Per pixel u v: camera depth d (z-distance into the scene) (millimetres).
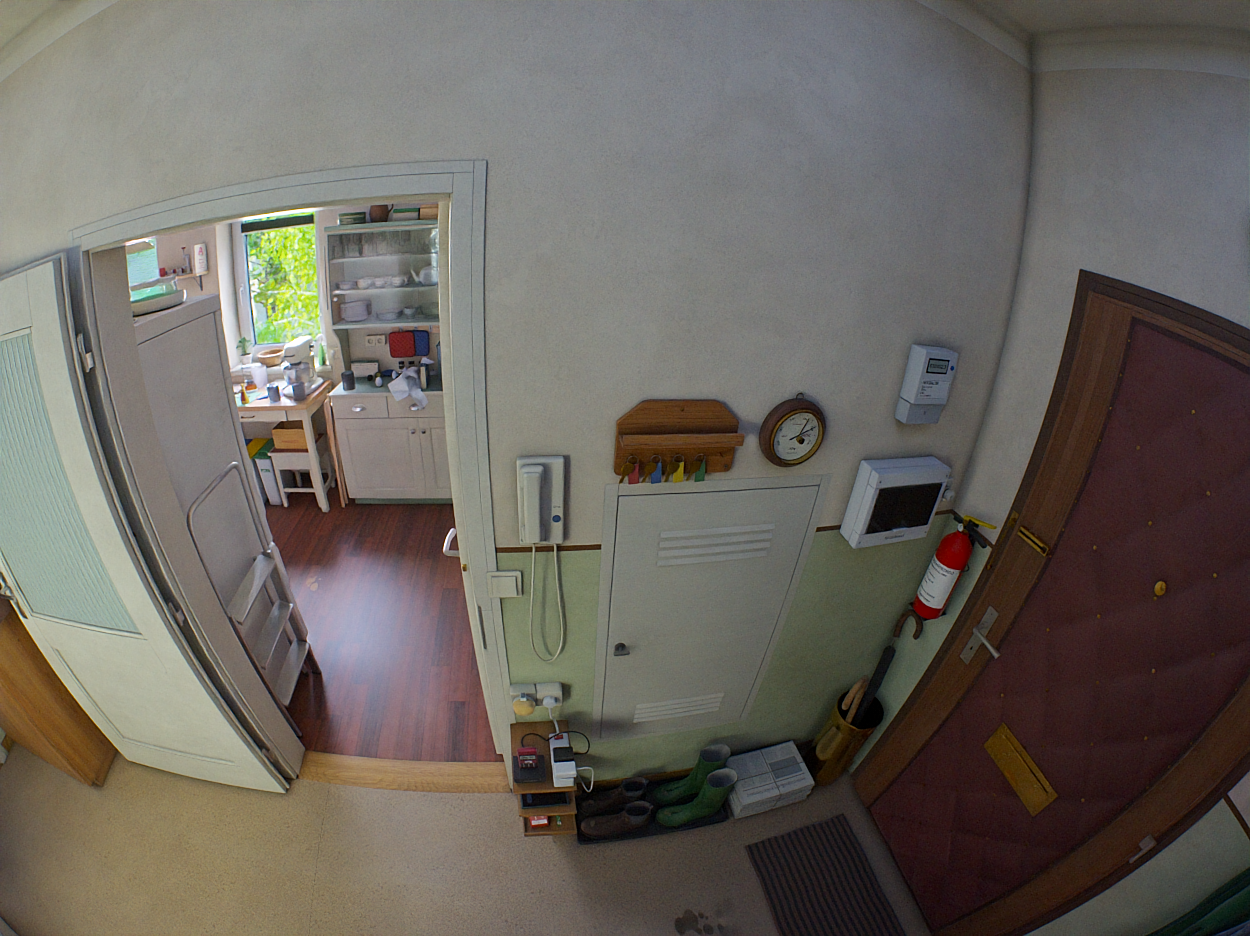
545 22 655
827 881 1186
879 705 1510
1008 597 1034
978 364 1103
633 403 979
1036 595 932
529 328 883
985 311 1040
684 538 1139
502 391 922
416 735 1735
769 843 1370
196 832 975
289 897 912
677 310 916
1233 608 363
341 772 1479
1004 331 1078
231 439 1538
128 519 857
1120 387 718
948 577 1203
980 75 774
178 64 508
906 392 1065
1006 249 977
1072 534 840
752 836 1410
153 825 892
